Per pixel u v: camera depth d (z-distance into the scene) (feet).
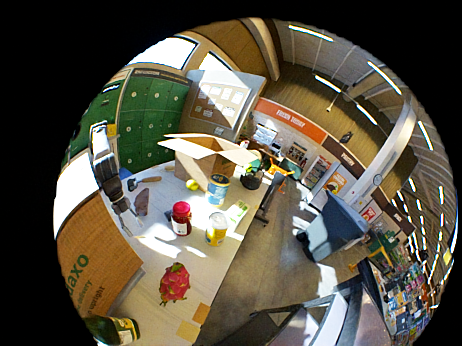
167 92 2.485
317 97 10.266
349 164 14.928
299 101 11.622
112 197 0.441
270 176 4.078
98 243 0.214
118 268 0.371
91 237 0.168
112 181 0.403
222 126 4.959
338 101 9.380
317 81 8.230
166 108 3.257
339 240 4.526
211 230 1.061
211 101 4.072
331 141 13.925
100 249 0.228
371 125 9.260
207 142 2.115
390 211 14.093
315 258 5.763
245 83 3.270
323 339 0.585
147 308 0.500
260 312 2.606
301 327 1.376
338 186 10.096
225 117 4.624
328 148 14.800
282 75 9.108
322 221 5.274
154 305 0.554
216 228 1.025
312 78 8.138
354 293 0.919
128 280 0.474
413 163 7.509
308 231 6.063
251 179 2.394
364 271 3.086
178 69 1.987
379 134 9.399
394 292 2.928
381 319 0.586
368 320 0.554
